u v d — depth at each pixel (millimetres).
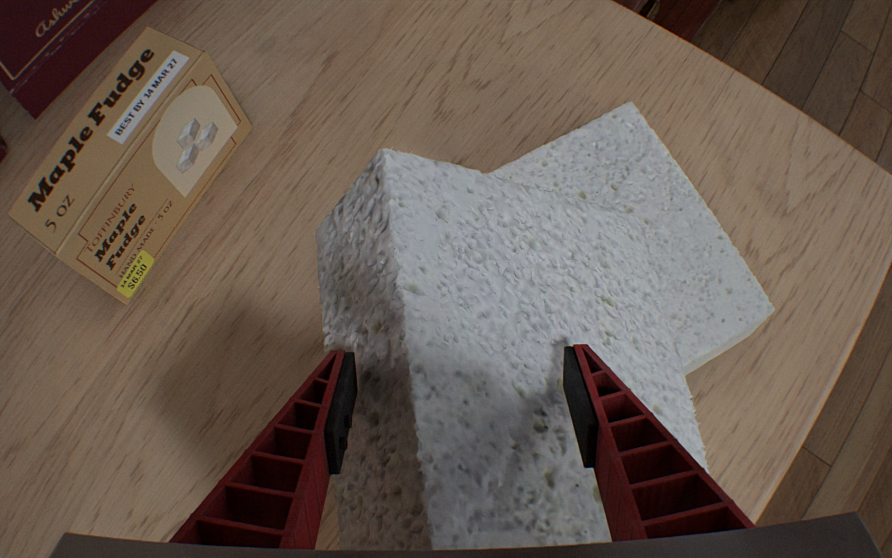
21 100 388
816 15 1417
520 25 392
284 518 118
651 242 306
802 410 316
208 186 377
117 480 335
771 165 354
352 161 375
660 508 118
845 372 1185
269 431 135
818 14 1418
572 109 373
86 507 332
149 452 338
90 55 411
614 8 391
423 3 403
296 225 367
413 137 376
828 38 1397
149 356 353
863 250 336
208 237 370
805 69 1376
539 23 392
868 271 332
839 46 1388
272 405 340
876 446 1137
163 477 334
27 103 394
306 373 343
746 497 307
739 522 105
